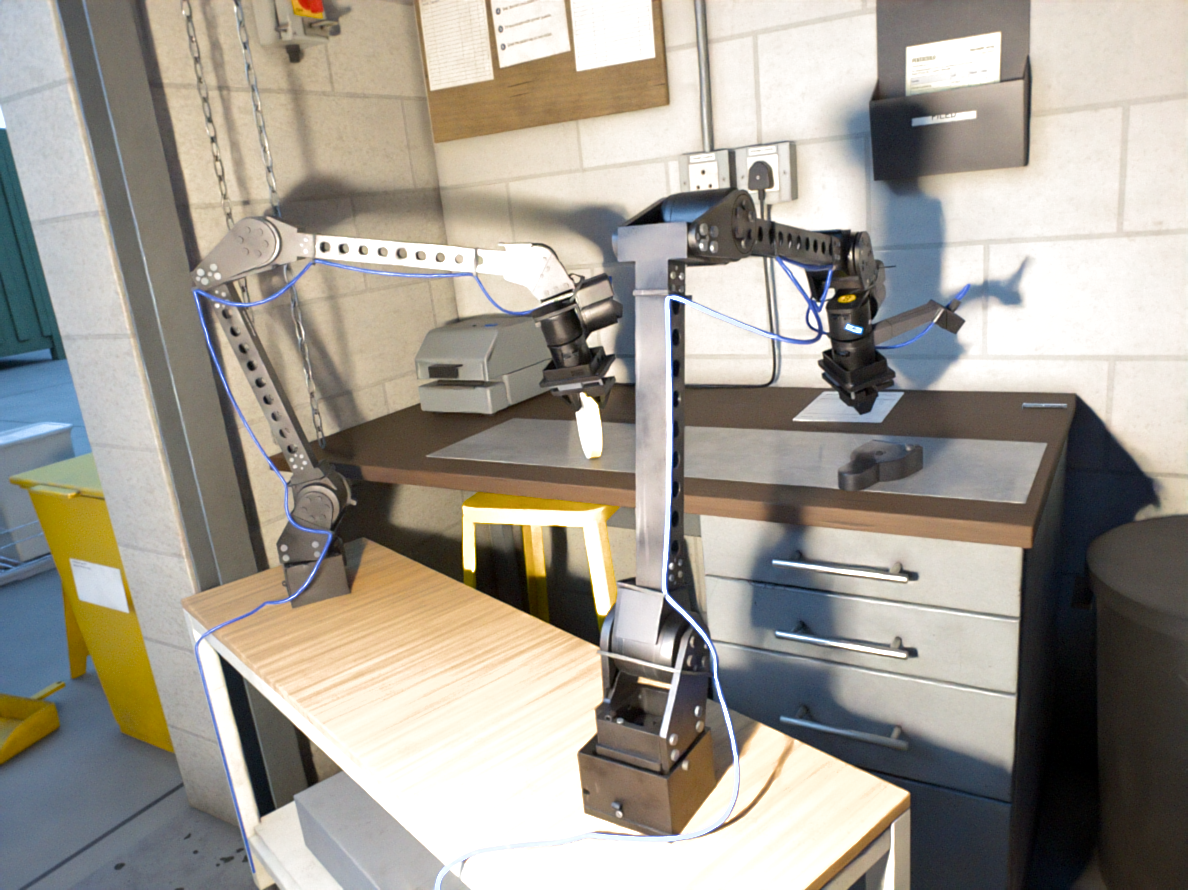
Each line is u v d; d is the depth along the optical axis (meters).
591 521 1.464
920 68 1.484
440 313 2.118
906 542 1.099
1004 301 1.530
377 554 1.543
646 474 0.792
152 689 1.994
